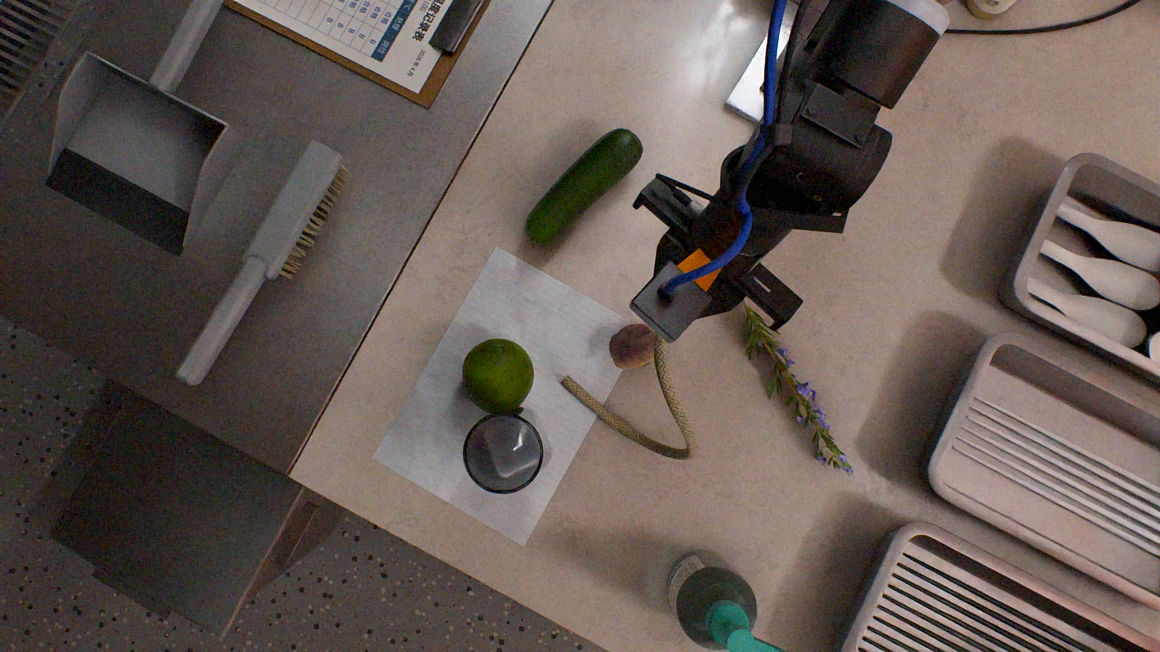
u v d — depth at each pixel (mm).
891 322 770
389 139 791
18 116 1726
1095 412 750
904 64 415
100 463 1139
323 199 778
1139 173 789
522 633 1599
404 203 783
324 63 800
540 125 793
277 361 764
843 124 428
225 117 794
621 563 743
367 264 776
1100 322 761
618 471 753
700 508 749
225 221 781
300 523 1208
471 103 796
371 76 796
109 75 793
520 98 796
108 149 785
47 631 1597
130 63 800
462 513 748
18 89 1859
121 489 1135
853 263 777
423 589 1609
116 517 1130
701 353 766
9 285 773
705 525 747
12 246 778
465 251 778
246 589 1119
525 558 743
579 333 768
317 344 767
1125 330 754
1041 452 746
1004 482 750
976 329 769
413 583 1610
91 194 781
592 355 765
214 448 1142
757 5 809
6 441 1642
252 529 1128
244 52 802
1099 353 761
